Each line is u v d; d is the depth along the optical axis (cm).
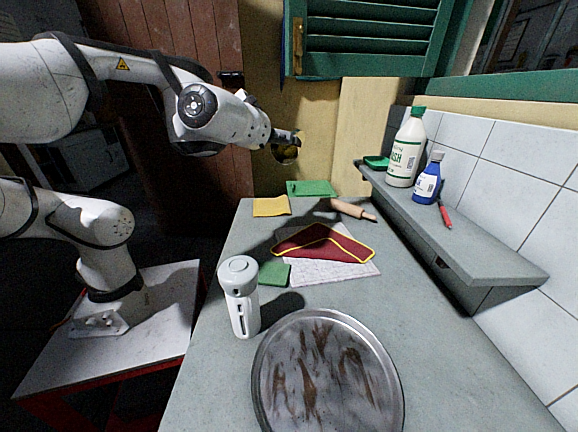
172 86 38.0
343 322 44.9
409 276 56.2
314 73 55.0
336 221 79.4
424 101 62.4
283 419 32.0
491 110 42.6
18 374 103.5
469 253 36.3
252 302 38.0
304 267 58.6
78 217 45.5
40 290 146.6
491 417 32.2
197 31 120.8
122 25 124.7
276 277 54.5
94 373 53.4
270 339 42.0
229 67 127.2
